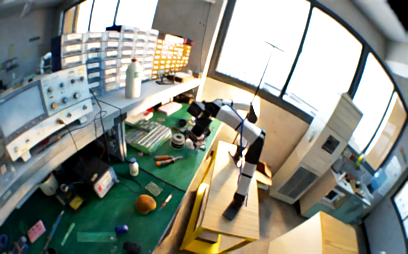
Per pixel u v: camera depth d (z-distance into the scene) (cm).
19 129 18.0
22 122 18.8
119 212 53.3
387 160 75.4
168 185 72.5
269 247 118.6
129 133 89.9
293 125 151.6
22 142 19.7
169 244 110.2
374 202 113.6
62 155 34.9
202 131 62.3
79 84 35.9
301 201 167.7
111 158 75.7
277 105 148.6
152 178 73.3
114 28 51.0
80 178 51.1
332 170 126.5
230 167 100.0
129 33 57.5
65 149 35.7
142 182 69.6
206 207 70.6
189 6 108.9
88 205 49.9
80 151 71.7
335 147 109.5
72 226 38.3
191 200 155.6
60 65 32.9
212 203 73.3
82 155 69.0
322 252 49.4
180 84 109.3
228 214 68.5
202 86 171.7
